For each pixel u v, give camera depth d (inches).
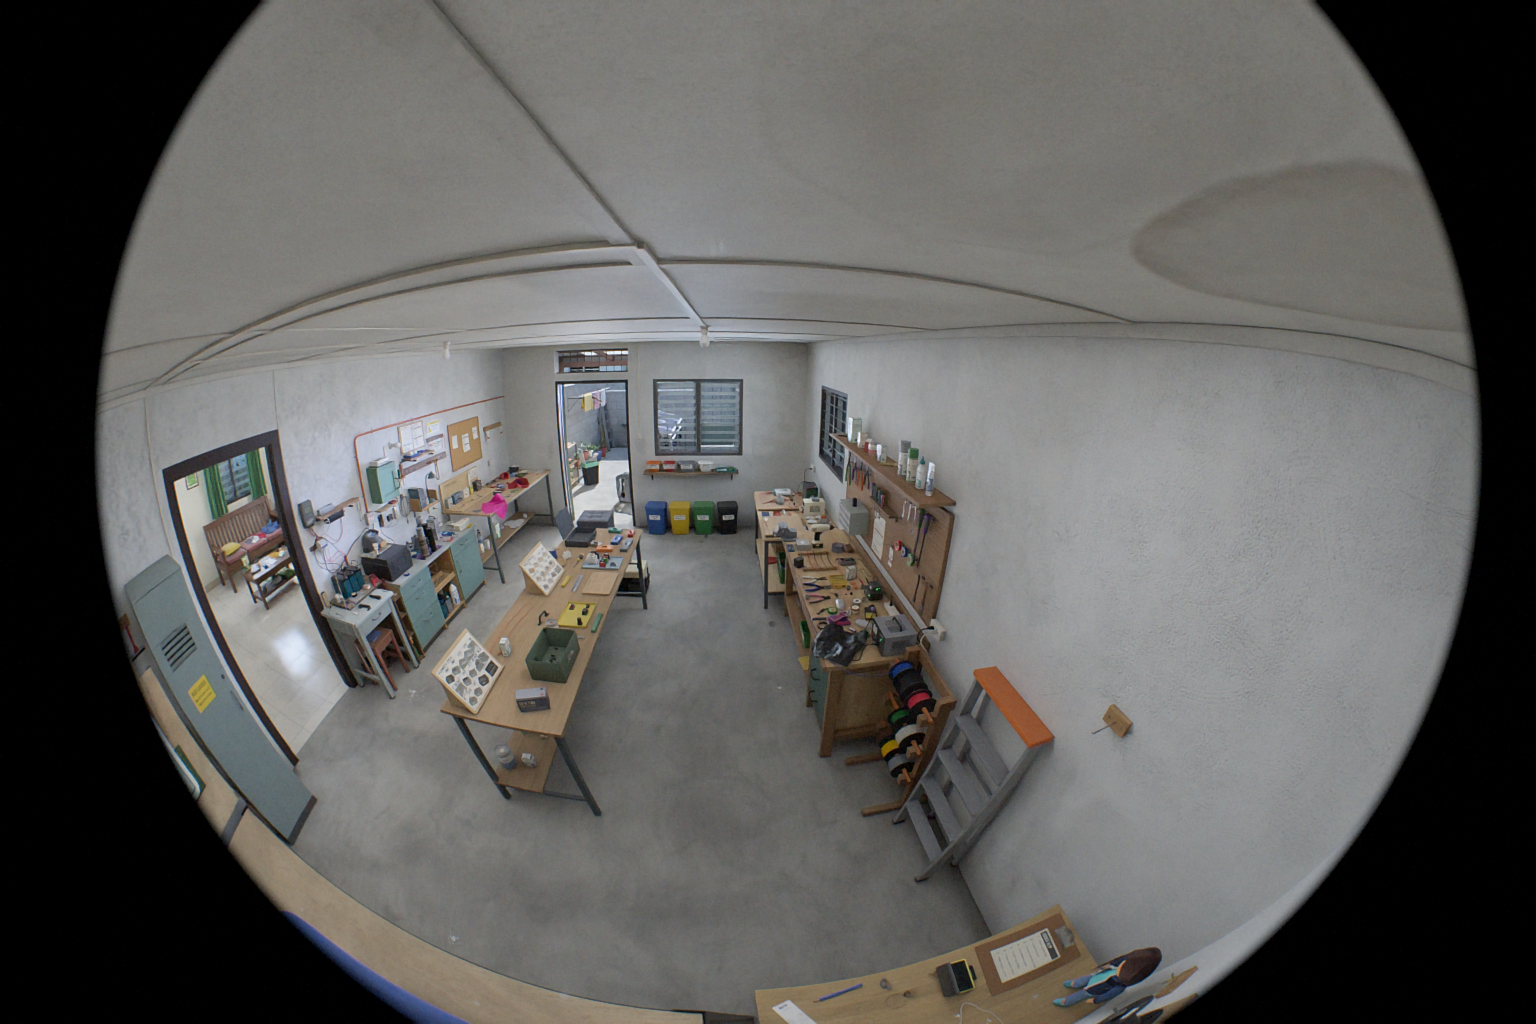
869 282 34.93
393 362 108.97
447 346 92.43
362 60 2.52
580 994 17.68
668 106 8.34
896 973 18.77
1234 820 10.62
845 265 28.69
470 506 151.46
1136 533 34.95
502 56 4.73
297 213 6.34
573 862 49.17
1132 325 34.19
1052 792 37.80
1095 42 3.82
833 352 167.93
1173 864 13.96
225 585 65.53
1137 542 34.67
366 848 25.24
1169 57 3.10
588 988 19.78
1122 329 35.72
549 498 214.59
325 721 51.30
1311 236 5.12
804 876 53.98
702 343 95.43
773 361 219.94
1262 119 2.78
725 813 69.75
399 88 4.10
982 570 65.67
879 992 16.18
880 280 33.60
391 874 23.47
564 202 14.34
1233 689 18.44
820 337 147.59
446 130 6.69
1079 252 17.45
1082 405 44.01
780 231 20.77
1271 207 5.54
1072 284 24.78
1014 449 58.38
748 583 175.81
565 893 40.87
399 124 5.41
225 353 19.81
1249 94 2.44
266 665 51.34
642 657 123.03
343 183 6.54
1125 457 37.16
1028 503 54.74
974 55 5.55
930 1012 11.62
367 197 8.24
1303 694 10.49
